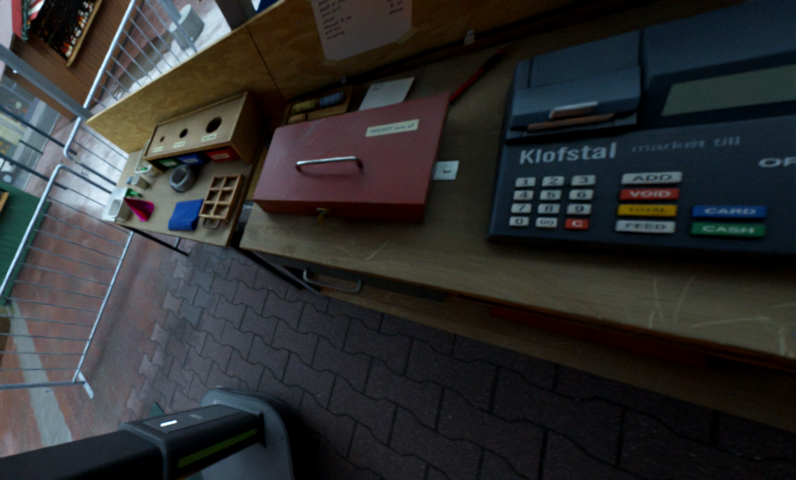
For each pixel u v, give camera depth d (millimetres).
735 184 246
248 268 1573
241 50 651
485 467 760
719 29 263
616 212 288
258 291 1472
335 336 1136
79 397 2361
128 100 1050
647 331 275
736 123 252
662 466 598
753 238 236
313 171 526
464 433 807
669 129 276
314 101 653
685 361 429
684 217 261
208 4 3454
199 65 745
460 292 378
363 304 1003
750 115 247
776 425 487
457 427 821
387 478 886
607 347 493
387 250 456
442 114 403
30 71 1189
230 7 578
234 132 732
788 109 235
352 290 533
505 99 415
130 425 760
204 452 741
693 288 263
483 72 445
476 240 383
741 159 247
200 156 941
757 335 236
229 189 807
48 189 1904
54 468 515
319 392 1105
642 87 283
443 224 415
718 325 249
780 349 228
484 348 838
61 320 3231
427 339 935
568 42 388
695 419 591
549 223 317
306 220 581
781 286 236
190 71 780
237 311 1522
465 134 436
